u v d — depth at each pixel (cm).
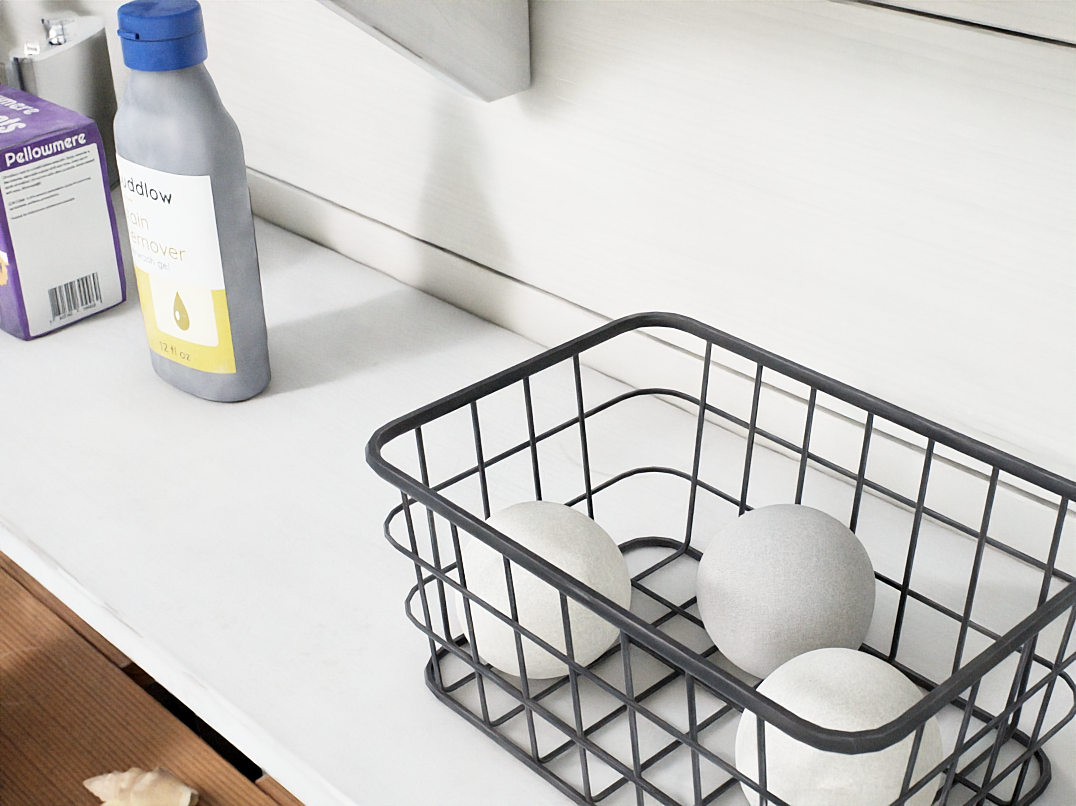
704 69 72.3
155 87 75.2
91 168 88.8
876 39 64.9
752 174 72.5
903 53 64.2
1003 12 60.3
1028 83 60.6
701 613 60.4
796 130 69.7
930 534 70.6
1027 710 60.1
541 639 52.7
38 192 86.7
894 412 58.7
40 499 74.8
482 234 88.8
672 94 74.3
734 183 73.5
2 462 77.8
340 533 71.7
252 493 74.9
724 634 59.0
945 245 66.1
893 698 50.7
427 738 59.4
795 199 71.2
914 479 71.8
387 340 88.7
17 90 93.4
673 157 75.8
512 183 85.3
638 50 74.9
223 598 67.5
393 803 56.4
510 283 88.4
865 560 59.0
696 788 49.2
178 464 77.3
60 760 124.8
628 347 83.0
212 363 81.2
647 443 78.1
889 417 58.8
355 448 78.3
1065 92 59.6
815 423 75.1
